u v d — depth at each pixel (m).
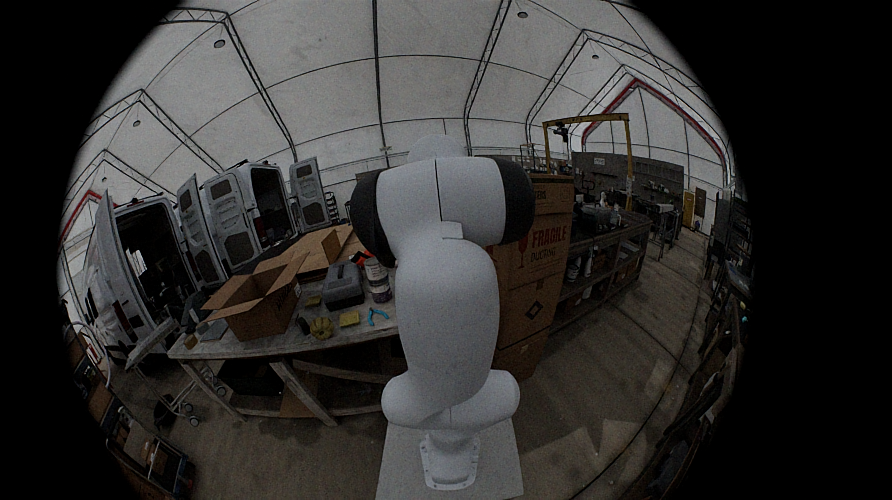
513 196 0.163
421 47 3.716
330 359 1.481
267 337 0.764
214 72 1.901
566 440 0.676
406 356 0.204
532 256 0.731
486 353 0.171
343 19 2.262
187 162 4.203
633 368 0.798
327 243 1.236
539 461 0.640
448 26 2.878
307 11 1.623
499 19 2.307
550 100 5.729
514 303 0.820
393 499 0.317
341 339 0.735
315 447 0.947
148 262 1.911
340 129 6.585
